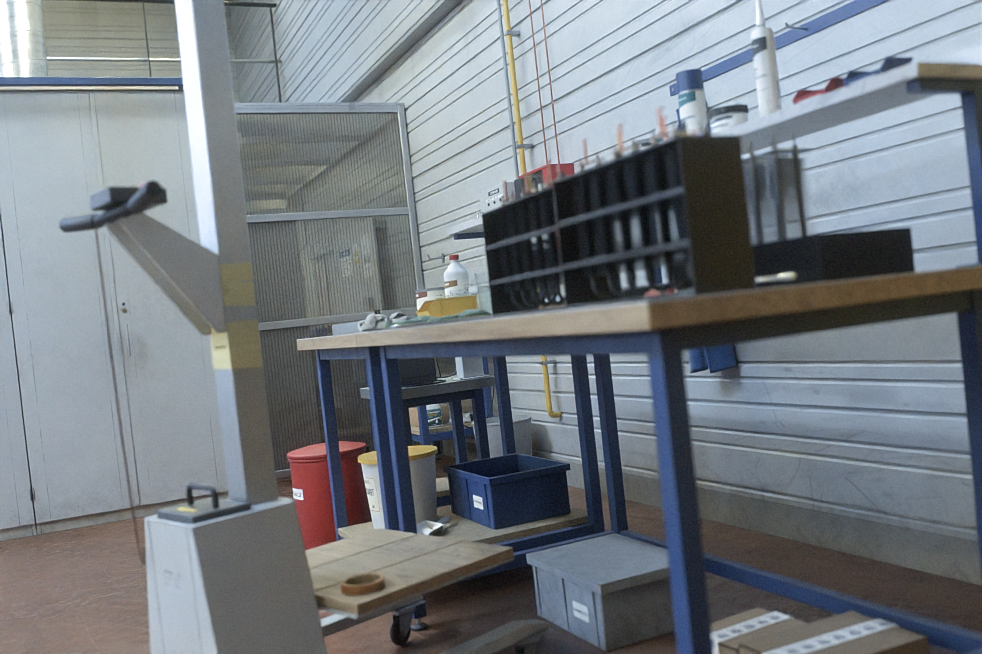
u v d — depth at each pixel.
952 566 2.470
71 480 4.661
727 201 1.384
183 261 1.802
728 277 1.380
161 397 4.860
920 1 2.377
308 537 3.407
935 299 1.590
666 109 3.414
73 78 4.639
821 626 1.846
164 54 10.549
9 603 3.296
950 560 2.474
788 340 2.959
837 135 2.683
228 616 1.709
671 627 2.315
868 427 2.692
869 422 2.686
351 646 2.472
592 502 2.951
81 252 4.718
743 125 1.949
